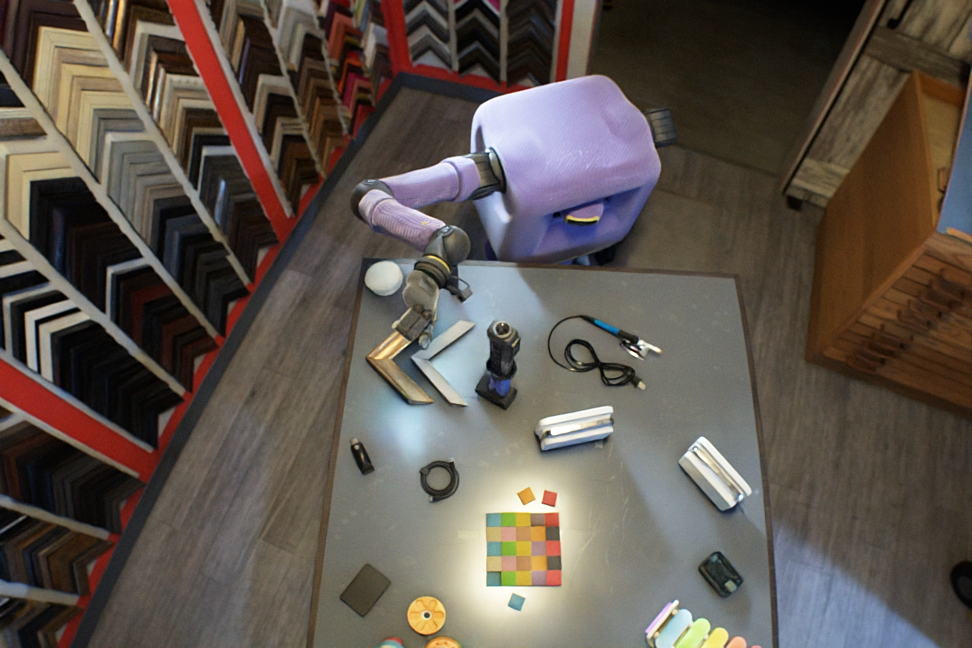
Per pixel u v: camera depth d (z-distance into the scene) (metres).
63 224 1.380
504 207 1.521
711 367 1.461
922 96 1.763
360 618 1.226
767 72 3.215
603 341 1.502
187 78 1.633
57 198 1.342
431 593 1.248
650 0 3.543
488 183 1.410
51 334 1.455
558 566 1.248
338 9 2.257
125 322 1.739
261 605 2.027
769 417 2.283
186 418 2.263
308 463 2.265
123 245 1.629
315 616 1.229
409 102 3.124
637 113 1.445
